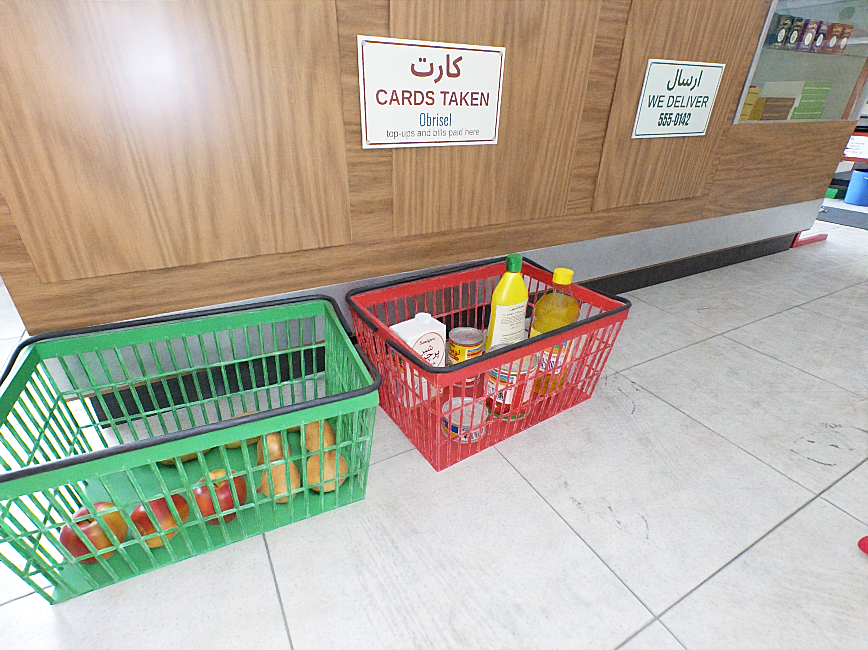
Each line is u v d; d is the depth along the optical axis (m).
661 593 0.586
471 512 0.687
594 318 0.775
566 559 0.623
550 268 1.191
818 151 1.628
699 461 0.798
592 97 1.026
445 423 0.818
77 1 0.564
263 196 0.762
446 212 0.955
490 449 0.808
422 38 0.782
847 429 0.888
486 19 0.824
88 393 0.760
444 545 0.637
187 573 0.592
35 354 0.666
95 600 0.560
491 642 0.528
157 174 0.676
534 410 0.841
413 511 0.686
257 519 0.627
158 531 0.562
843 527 0.686
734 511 0.705
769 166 1.513
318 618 0.547
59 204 0.636
